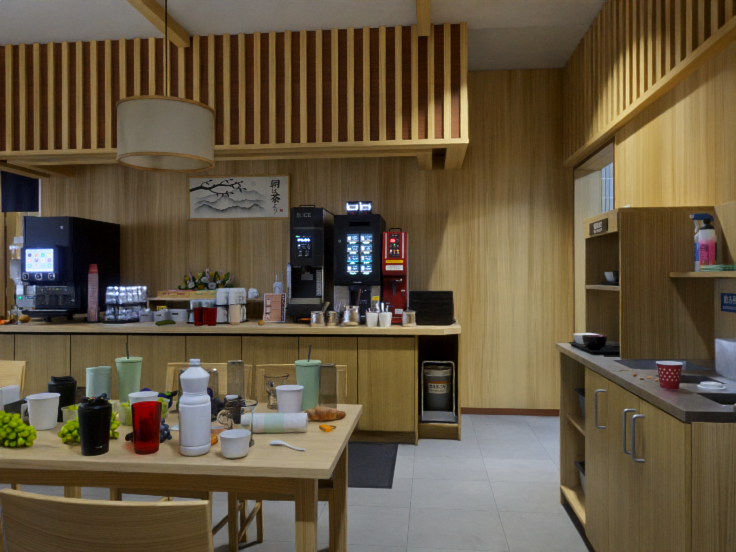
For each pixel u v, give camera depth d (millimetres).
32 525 1103
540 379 5104
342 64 4276
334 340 4273
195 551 1070
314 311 4524
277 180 5331
